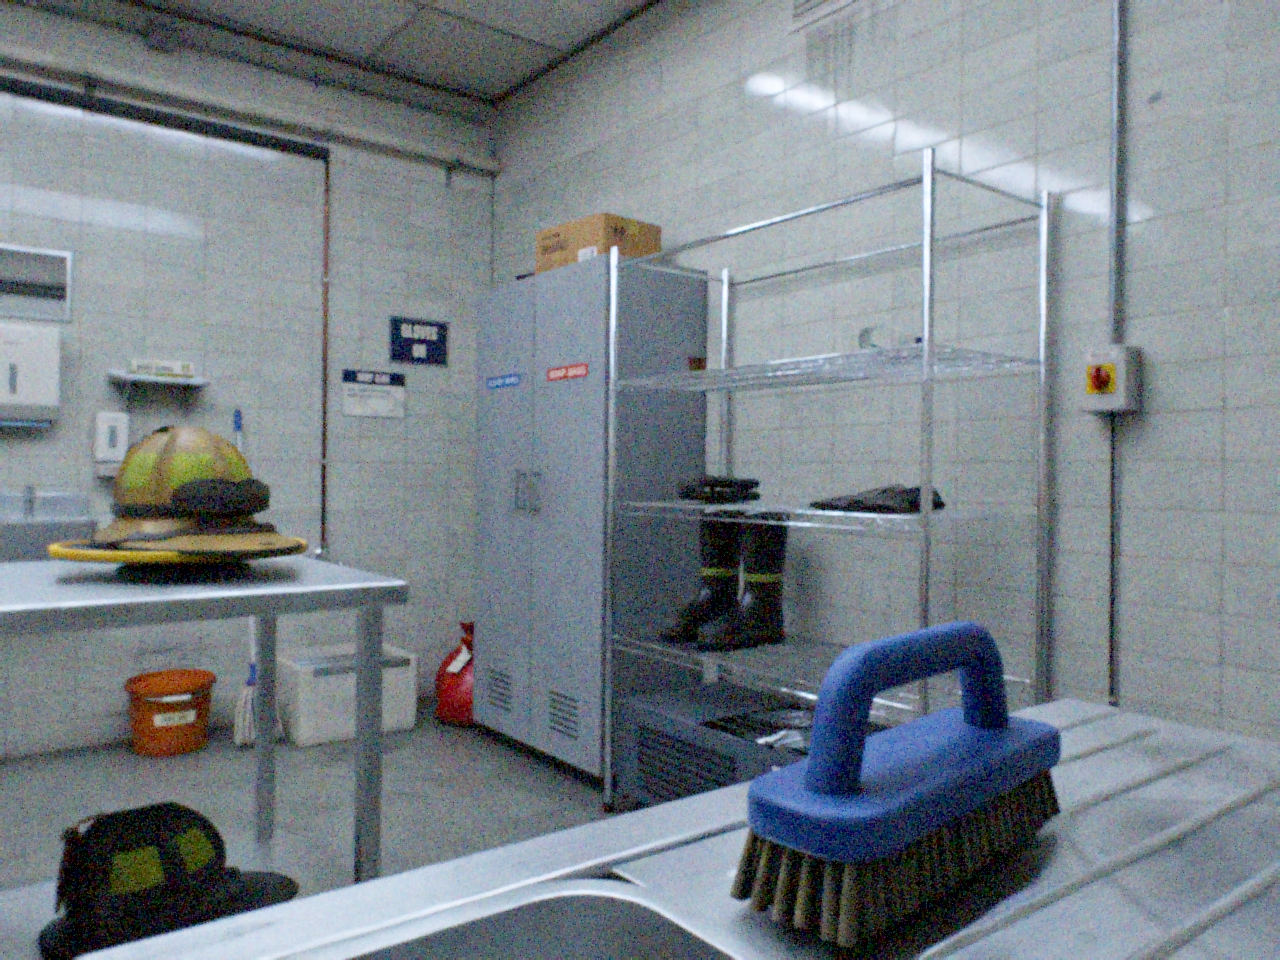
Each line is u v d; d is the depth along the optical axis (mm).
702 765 2640
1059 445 2336
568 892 372
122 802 3007
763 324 3159
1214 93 2064
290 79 4060
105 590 1432
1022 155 2422
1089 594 2273
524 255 4413
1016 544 2425
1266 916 364
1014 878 396
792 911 352
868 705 362
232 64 3915
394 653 4042
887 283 2756
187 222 3814
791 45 3070
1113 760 564
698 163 3431
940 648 404
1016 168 2435
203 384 3696
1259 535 1986
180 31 3794
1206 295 2072
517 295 3563
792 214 2359
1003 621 2452
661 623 2864
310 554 4125
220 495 1597
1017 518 2424
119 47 3662
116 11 3655
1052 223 2356
